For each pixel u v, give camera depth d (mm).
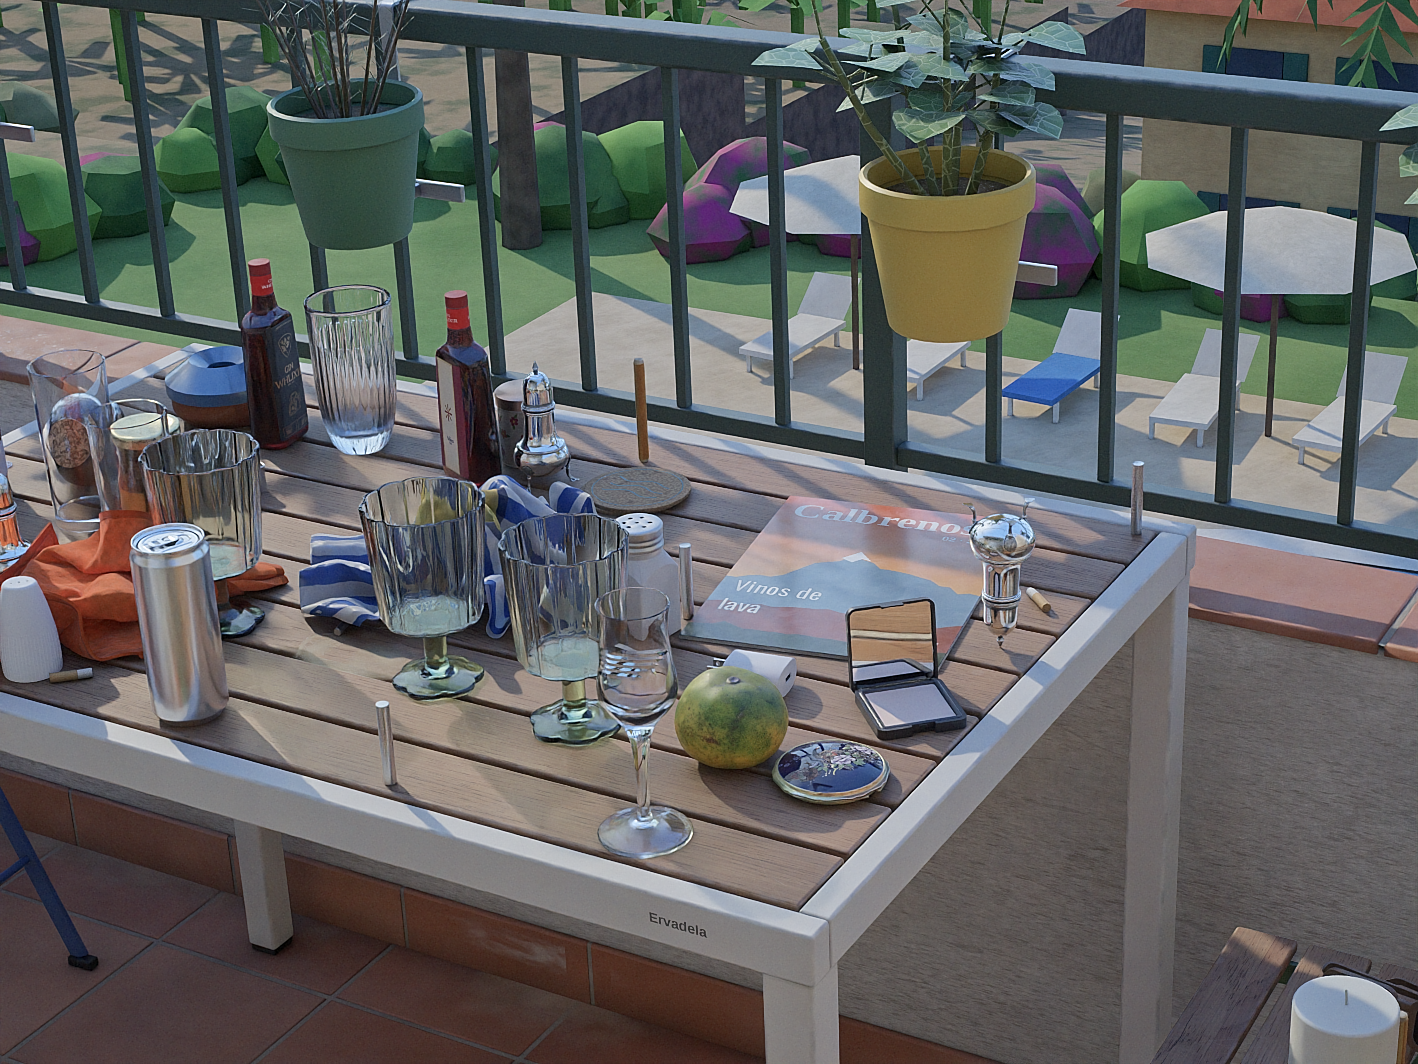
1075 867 2437
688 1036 2769
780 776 1790
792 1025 1669
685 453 2359
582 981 2822
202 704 1905
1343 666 2214
